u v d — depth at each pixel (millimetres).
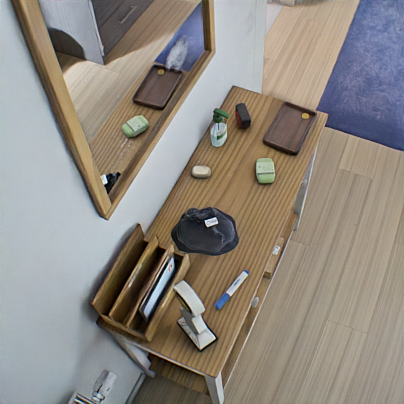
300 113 1692
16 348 907
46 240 918
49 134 828
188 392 1862
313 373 1901
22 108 736
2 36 641
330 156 2588
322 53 3077
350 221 2347
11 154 743
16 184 777
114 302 1267
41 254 914
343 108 2786
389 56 3053
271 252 1384
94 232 1110
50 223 915
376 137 2654
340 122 2724
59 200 924
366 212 2375
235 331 1242
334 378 1883
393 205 2394
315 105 2808
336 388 1855
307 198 2433
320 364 1924
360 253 2240
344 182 2486
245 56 1841
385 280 2150
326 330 2017
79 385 1282
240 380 1892
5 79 677
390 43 3132
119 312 1197
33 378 1007
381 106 2792
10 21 646
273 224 1439
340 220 2352
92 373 1354
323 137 2666
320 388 1859
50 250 943
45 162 842
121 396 1706
